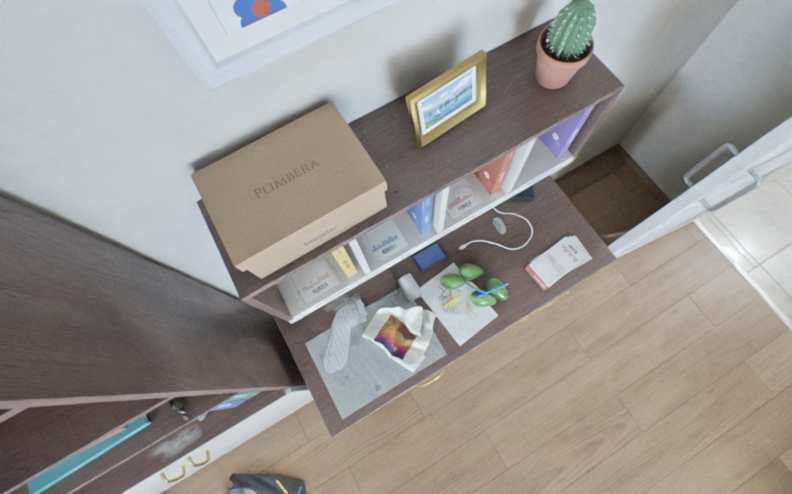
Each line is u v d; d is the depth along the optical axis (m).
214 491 1.925
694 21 1.432
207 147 0.729
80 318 0.592
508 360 2.065
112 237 0.795
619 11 1.096
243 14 0.549
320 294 1.046
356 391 1.328
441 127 0.849
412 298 1.382
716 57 1.655
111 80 0.540
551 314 2.132
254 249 0.673
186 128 0.670
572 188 2.364
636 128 2.208
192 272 1.066
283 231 0.682
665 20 1.298
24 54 0.464
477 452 1.934
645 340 2.070
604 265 1.435
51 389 0.482
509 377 2.038
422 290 1.431
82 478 0.972
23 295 0.518
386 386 1.329
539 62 0.843
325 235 0.768
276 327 1.589
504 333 2.110
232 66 0.599
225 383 0.918
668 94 1.932
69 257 0.642
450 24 0.792
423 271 1.440
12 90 0.489
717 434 1.918
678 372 2.014
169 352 0.768
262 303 0.837
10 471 0.709
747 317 2.087
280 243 0.684
